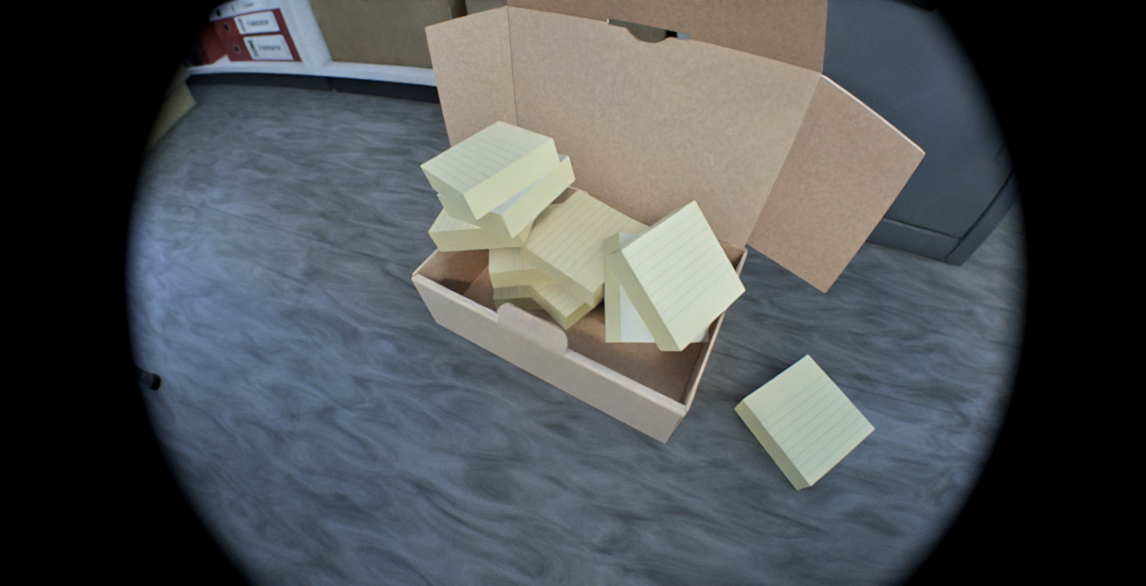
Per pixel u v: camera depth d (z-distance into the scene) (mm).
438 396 431
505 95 442
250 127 799
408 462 388
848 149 295
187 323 486
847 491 362
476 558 336
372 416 416
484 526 353
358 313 498
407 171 676
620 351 460
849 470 374
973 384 421
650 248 338
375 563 330
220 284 528
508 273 426
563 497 369
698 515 357
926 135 421
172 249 575
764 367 448
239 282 530
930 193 473
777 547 336
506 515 359
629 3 302
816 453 361
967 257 516
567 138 446
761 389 403
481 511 361
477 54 410
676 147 388
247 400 423
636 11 308
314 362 455
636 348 462
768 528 346
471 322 417
